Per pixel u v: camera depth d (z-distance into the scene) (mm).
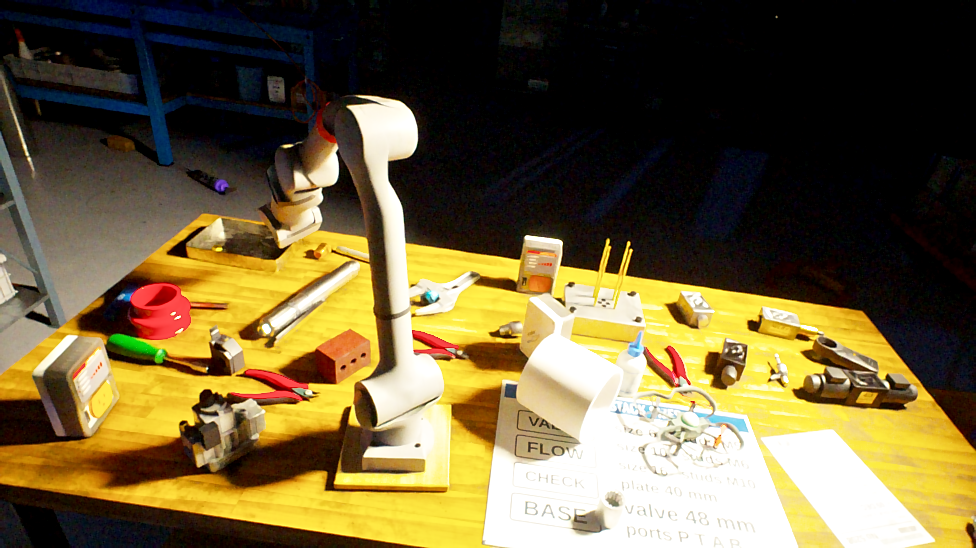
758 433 958
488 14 7626
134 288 1050
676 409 979
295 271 1194
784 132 6139
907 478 913
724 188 4420
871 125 6966
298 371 945
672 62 9045
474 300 1187
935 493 894
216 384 898
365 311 1108
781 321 1194
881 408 1054
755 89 7998
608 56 5032
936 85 5442
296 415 865
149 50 3174
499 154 4436
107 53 3415
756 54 4939
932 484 909
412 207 3450
